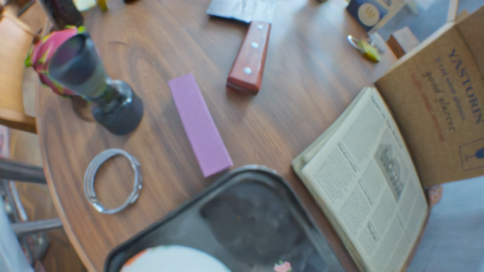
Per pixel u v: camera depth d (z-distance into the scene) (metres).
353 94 0.225
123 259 0.114
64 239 0.581
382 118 0.200
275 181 0.157
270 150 0.173
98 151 0.138
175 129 0.160
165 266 0.076
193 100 0.144
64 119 0.134
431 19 0.472
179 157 0.154
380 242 0.150
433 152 0.185
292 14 0.250
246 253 0.140
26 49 0.163
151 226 0.120
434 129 0.172
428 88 0.157
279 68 0.204
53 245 0.536
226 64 0.190
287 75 0.204
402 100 0.215
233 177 0.151
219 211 0.146
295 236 0.153
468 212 0.120
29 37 0.164
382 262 0.144
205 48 0.191
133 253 0.119
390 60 0.308
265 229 0.150
